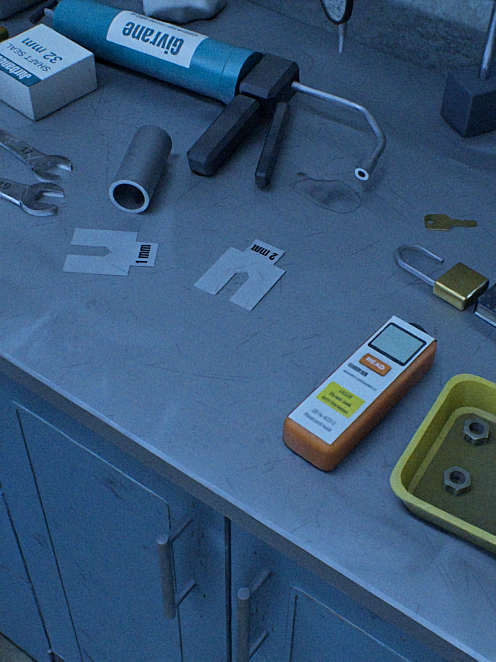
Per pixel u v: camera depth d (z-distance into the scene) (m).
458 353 0.837
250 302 0.873
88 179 0.992
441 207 0.968
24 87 1.030
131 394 0.803
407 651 0.743
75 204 0.965
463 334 0.852
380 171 1.005
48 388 0.815
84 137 1.040
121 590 1.057
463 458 0.758
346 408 0.749
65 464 0.936
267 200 0.972
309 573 0.764
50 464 0.960
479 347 0.842
